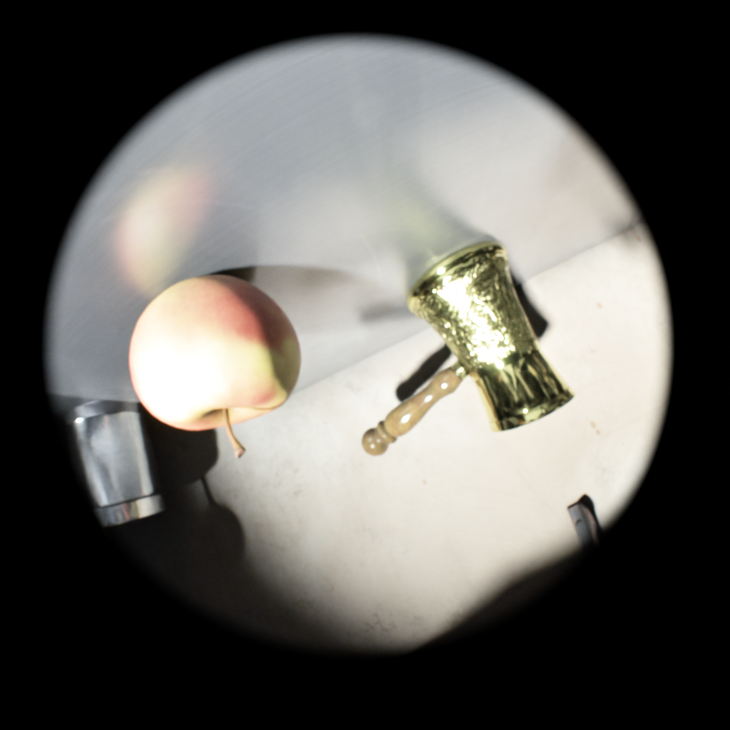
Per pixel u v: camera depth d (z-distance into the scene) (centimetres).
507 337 16.2
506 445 27.6
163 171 6.2
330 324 19.2
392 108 7.1
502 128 9.1
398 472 29.7
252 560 31.3
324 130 7.1
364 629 26.6
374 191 9.9
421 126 8.0
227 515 33.4
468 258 16.5
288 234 10.2
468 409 29.3
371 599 27.3
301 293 14.2
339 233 11.3
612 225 24.0
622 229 26.7
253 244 9.9
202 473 35.5
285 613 28.9
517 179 12.3
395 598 26.7
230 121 5.9
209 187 7.2
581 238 24.0
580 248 26.8
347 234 11.5
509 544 25.4
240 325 8.2
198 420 9.0
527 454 26.9
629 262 27.7
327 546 29.7
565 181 13.8
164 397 7.7
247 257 10.4
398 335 28.7
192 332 7.6
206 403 8.0
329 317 18.1
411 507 28.6
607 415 25.5
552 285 29.7
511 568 24.7
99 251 7.2
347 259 13.1
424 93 7.0
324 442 32.4
